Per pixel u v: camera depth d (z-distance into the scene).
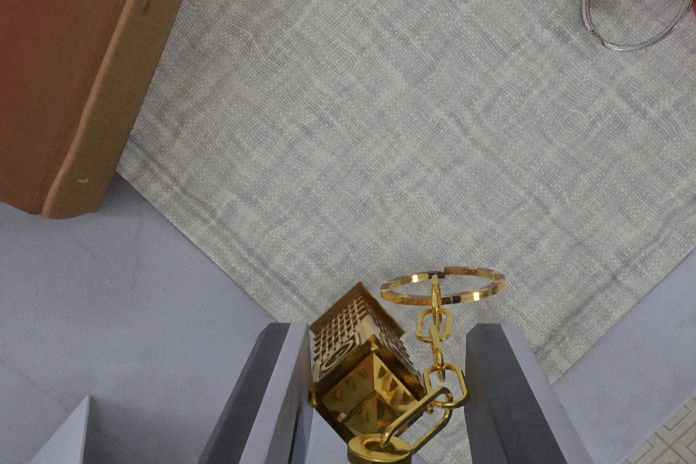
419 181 0.174
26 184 0.150
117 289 0.180
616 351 0.179
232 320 0.180
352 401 0.110
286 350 0.105
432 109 0.172
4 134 0.149
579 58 0.171
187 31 0.172
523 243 0.175
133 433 0.183
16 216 0.178
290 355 0.103
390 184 0.175
